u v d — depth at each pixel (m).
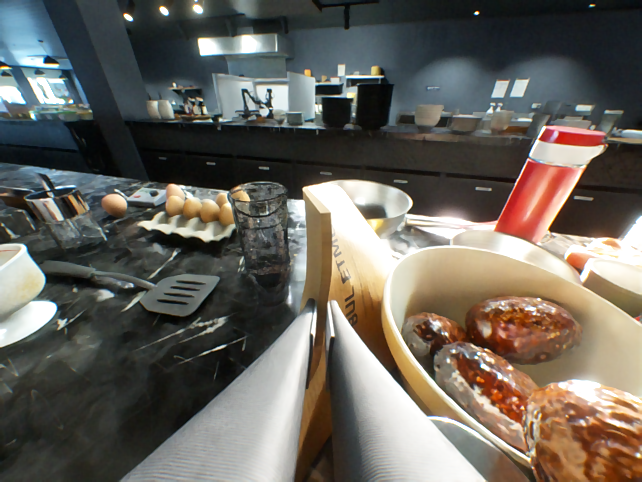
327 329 0.076
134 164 2.453
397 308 0.222
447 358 0.162
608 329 0.174
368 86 1.511
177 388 0.225
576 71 3.949
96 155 2.351
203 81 5.960
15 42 5.899
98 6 1.879
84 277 0.347
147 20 4.264
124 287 0.343
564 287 0.201
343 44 4.718
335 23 4.403
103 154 2.409
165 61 5.982
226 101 4.160
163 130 2.144
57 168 2.475
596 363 0.175
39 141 2.330
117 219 0.534
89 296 0.327
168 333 0.277
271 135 1.862
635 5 3.305
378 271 0.243
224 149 2.057
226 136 1.985
